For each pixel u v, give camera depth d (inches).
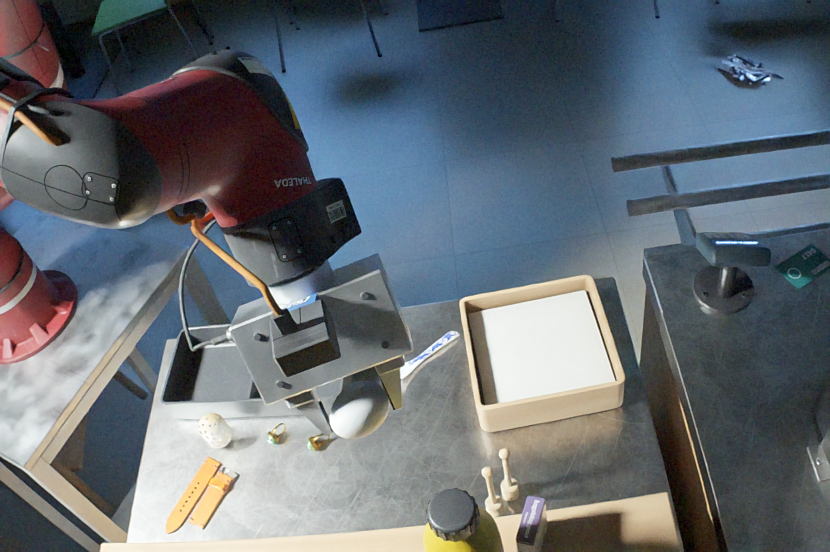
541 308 39.36
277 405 38.57
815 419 32.93
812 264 39.35
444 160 108.85
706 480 32.88
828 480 30.64
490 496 32.09
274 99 20.88
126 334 44.77
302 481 36.49
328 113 123.55
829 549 28.42
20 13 28.78
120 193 16.87
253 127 20.25
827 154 95.03
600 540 28.16
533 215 97.46
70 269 49.75
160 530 35.77
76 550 74.69
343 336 22.77
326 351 19.63
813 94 104.66
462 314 38.98
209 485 36.93
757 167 95.83
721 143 50.56
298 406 24.13
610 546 27.89
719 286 38.54
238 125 19.79
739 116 103.95
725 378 35.73
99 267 49.21
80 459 68.18
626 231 92.34
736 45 117.09
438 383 39.13
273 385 23.03
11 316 43.54
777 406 33.94
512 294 39.59
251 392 39.22
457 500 22.31
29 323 44.53
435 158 109.57
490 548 23.05
